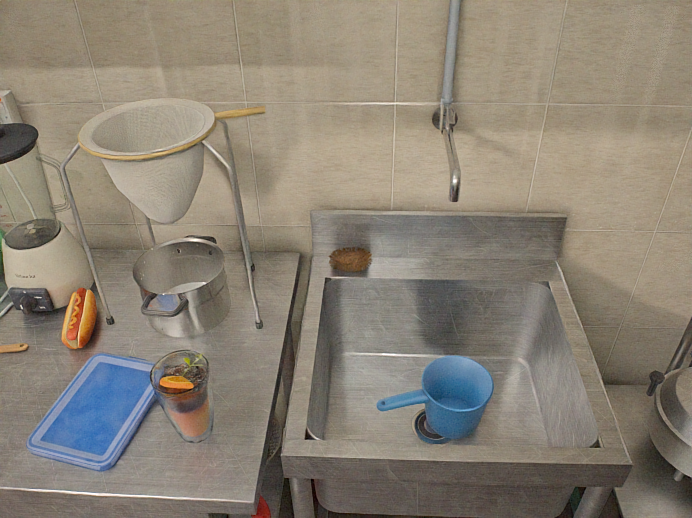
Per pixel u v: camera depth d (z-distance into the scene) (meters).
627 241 1.332
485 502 1.059
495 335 1.378
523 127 1.177
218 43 1.106
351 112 1.178
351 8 1.054
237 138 1.226
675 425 1.197
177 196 1.005
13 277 1.175
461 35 1.073
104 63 1.140
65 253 1.196
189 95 1.173
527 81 1.119
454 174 0.983
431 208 1.307
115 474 0.919
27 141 1.054
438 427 1.225
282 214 1.338
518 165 1.230
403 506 1.082
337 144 1.223
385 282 1.301
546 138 1.189
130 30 1.098
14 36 1.115
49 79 1.166
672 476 1.284
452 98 1.133
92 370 1.079
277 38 1.095
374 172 1.259
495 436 1.239
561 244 1.347
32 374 1.088
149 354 1.125
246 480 0.908
